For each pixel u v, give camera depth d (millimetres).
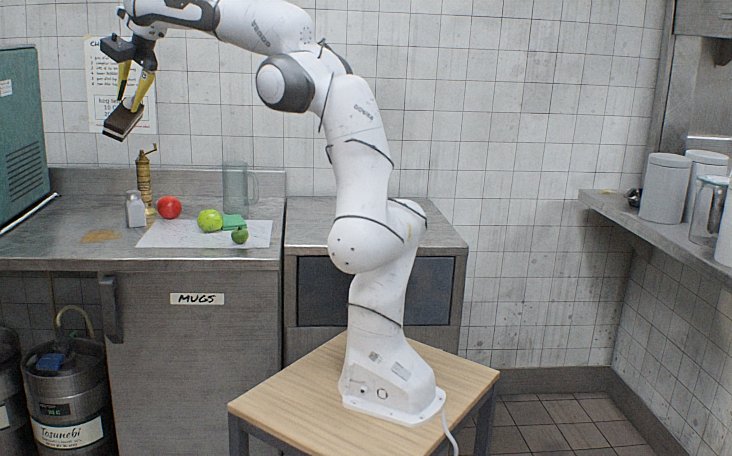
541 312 2237
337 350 1356
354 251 1008
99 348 1822
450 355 1355
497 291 2193
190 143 1921
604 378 2354
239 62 1859
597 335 2293
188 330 1495
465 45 1909
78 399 1652
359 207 1037
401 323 1155
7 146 1558
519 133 2015
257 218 1744
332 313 1603
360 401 1153
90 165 1912
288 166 1974
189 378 1537
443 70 1926
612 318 2276
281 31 1087
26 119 1674
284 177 1962
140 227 1622
